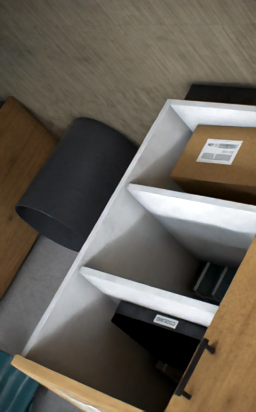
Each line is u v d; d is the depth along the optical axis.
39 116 3.127
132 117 2.708
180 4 1.977
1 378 2.809
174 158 2.273
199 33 2.050
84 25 2.314
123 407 1.735
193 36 2.077
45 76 2.766
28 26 2.494
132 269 2.222
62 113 2.984
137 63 2.359
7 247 3.164
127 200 2.172
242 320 1.682
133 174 2.174
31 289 3.131
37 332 2.031
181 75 2.291
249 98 2.141
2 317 3.137
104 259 2.146
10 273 3.192
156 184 2.239
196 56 2.158
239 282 1.740
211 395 1.622
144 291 1.923
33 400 2.698
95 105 2.773
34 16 2.416
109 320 2.190
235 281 1.748
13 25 2.539
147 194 2.117
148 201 2.160
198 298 2.431
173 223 2.215
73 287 2.086
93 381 2.182
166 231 2.293
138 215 2.208
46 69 2.712
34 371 1.941
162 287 2.315
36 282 3.137
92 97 2.727
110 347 2.208
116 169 2.862
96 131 2.864
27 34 2.547
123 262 2.195
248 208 1.883
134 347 2.272
